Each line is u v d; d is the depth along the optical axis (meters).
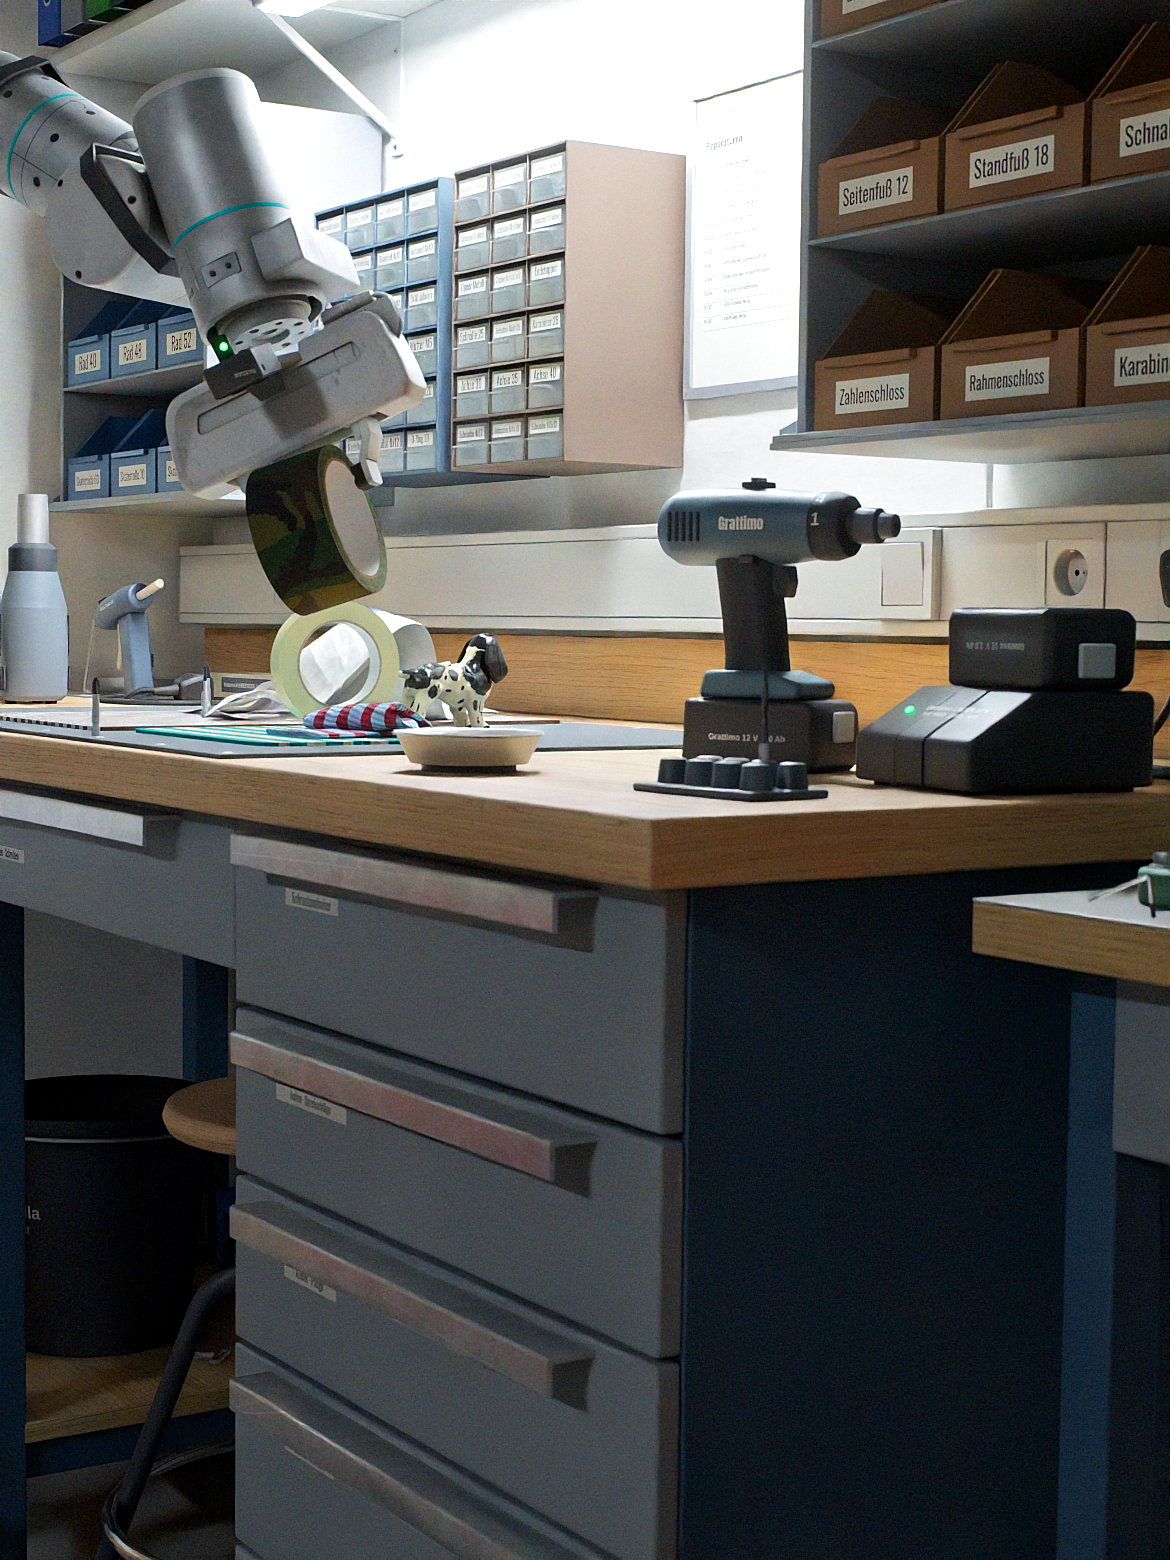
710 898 1.404
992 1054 1.531
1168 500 2.020
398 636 2.405
